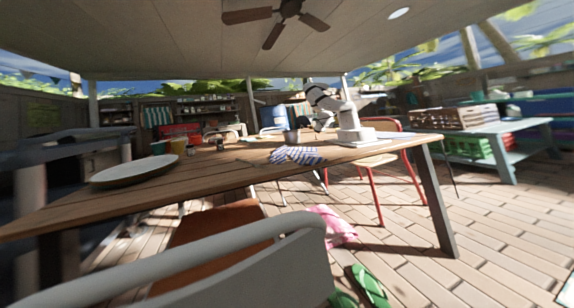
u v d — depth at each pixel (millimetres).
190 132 1278
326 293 170
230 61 2280
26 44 1396
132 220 816
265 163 451
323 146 592
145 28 1341
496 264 518
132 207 277
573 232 604
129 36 1432
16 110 1405
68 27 1234
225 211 475
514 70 2676
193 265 124
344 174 1356
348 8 1348
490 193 893
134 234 819
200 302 123
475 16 1701
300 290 158
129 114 2373
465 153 1262
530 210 736
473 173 1144
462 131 1092
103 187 352
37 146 439
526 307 408
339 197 1008
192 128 1397
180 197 301
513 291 443
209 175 400
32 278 388
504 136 1227
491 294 441
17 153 410
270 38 1485
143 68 2213
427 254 575
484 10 1599
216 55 2027
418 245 615
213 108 2767
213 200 1134
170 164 466
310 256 170
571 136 1311
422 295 455
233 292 132
